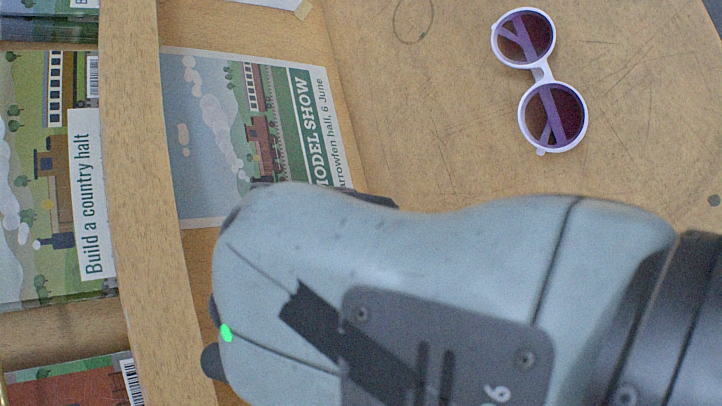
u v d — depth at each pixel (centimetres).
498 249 7.2
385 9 52.7
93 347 32.1
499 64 41.6
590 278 6.3
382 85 54.2
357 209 9.2
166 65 43.8
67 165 30.1
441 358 7.2
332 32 60.9
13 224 26.5
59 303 29.3
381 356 7.8
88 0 34.9
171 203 31.9
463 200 46.5
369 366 8.0
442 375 7.2
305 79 56.0
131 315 27.7
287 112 52.6
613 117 33.6
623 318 5.6
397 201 53.9
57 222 28.6
